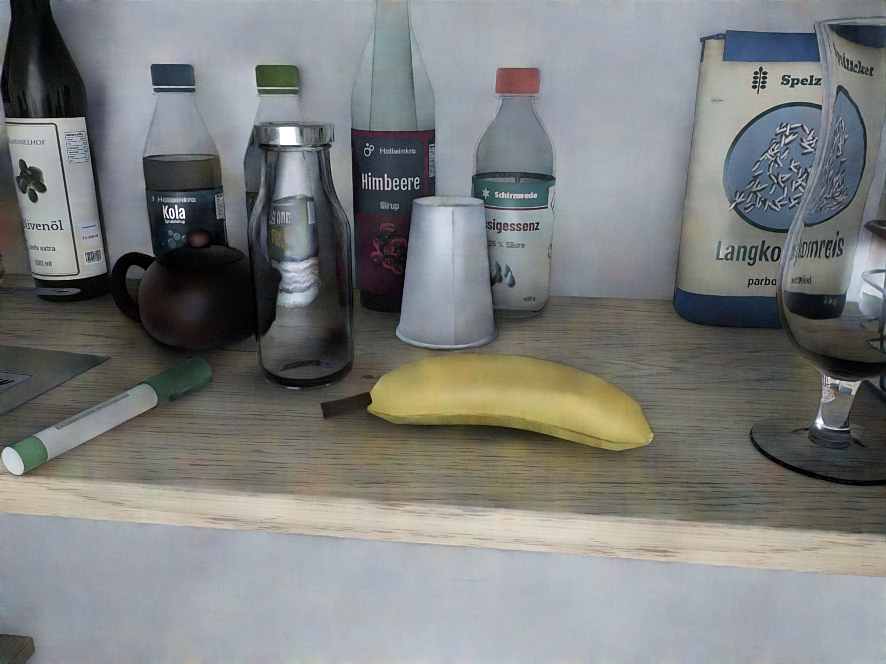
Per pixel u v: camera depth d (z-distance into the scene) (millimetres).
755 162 544
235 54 633
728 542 330
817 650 765
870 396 463
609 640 789
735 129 538
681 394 463
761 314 580
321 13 615
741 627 766
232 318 505
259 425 416
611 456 386
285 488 353
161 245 604
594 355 526
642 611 773
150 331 511
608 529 335
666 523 331
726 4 581
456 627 805
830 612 749
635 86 607
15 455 356
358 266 600
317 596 812
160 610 842
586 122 621
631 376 489
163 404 441
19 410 431
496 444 397
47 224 605
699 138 554
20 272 723
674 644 782
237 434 405
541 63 610
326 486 355
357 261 600
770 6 578
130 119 662
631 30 594
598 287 666
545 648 801
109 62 647
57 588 848
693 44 593
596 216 645
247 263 526
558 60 607
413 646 820
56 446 373
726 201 554
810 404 450
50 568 839
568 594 776
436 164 645
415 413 405
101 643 868
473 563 776
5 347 525
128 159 674
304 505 348
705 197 559
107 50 644
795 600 749
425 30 611
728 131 539
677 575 754
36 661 888
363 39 618
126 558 823
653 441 403
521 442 400
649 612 772
